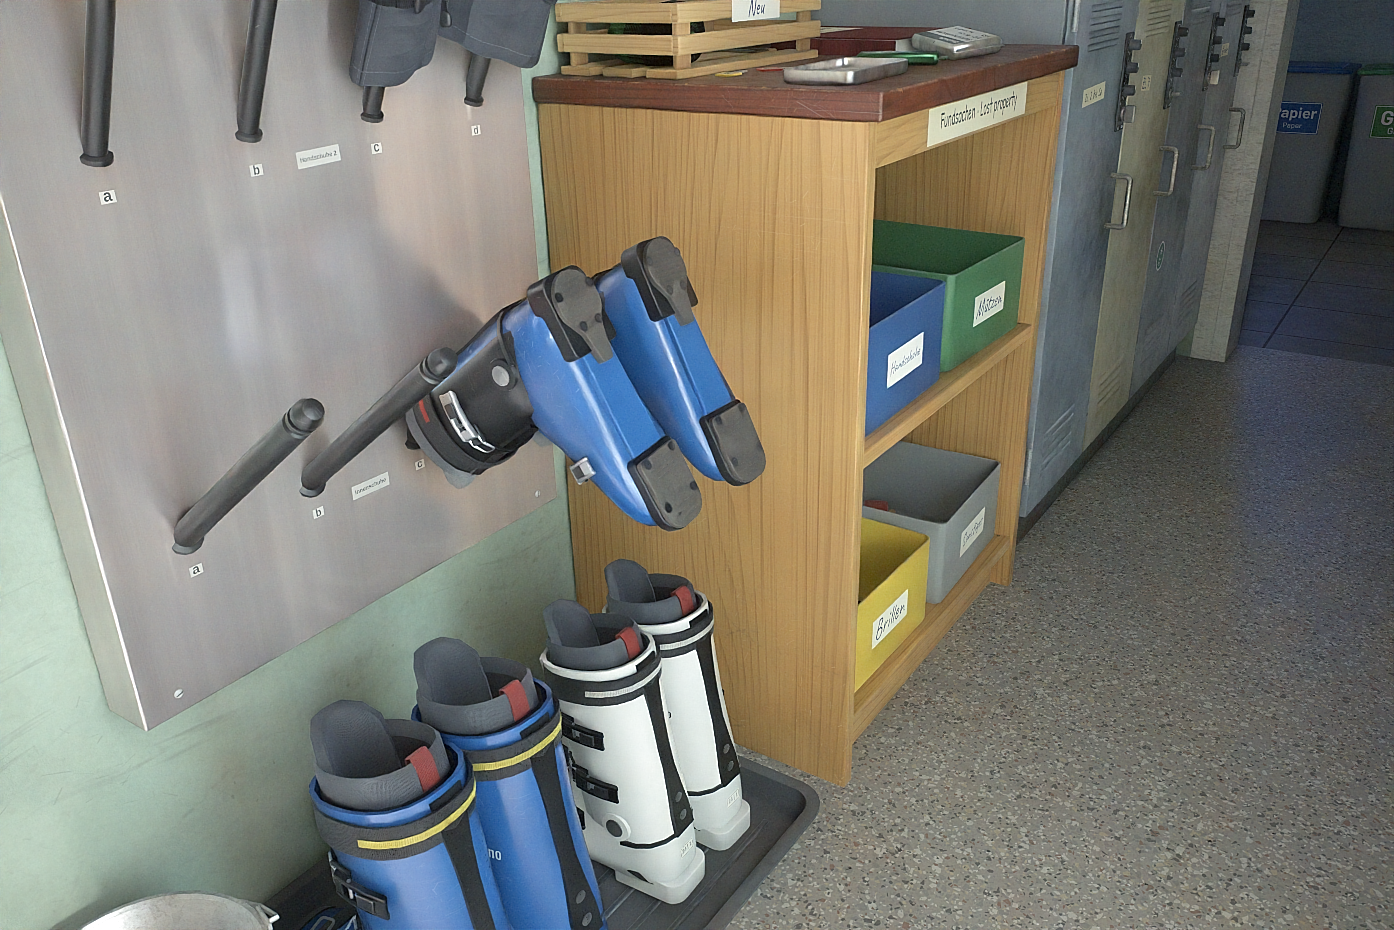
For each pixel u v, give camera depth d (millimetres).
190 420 934
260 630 1039
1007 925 1178
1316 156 3987
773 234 1157
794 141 1106
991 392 1701
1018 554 1901
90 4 748
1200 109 2228
